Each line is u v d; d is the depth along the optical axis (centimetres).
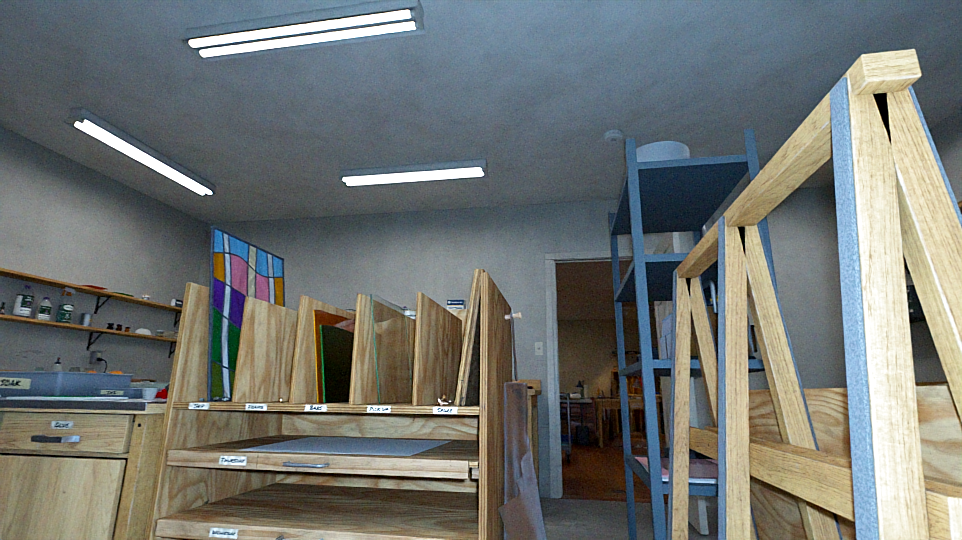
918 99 291.1
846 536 91.0
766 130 326.8
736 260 108.2
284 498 141.8
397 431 163.2
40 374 158.8
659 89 284.2
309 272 484.0
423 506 133.8
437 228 470.0
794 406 99.0
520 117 314.6
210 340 134.3
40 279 338.8
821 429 94.7
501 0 221.1
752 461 96.8
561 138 339.9
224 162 381.5
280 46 240.8
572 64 263.5
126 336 419.7
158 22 236.8
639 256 173.9
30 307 335.2
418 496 146.6
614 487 438.8
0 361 327.1
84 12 231.1
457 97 294.1
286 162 380.3
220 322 139.8
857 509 53.3
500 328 136.4
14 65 269.7
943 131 311.8
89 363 387.2
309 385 128.2
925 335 333.5
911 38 241.8
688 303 156.5
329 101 299.6
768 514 128.1
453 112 309.8
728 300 106.4
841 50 250.6
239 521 116.4
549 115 312.0
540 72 270.3
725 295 107.0
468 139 342.6
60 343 366.2
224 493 141.7
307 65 266.7
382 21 225.4
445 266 458.7
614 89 284.6
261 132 336.5
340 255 482.3
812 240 403.9
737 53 253.6
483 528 103.2
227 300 144.6
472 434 158.4
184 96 296.2
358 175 387.2
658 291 222.3
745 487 97.1
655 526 152.1
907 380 52.9
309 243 492.2
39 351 351.4
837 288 391.3
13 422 132.8
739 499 96.8
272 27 229.1
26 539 123.2
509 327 158.4
